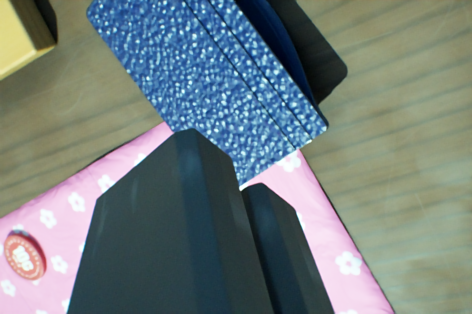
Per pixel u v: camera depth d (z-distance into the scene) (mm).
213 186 69
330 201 250
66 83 291
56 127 305
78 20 273
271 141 233
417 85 216
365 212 245
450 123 216
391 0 209
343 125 235
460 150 218
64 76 289
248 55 222
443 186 226
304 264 75
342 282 262
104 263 71
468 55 204
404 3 207
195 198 66
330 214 251
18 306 380
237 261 60
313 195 252
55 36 282
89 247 76
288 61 226
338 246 256
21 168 329
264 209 80
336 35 222
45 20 281
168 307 56
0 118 321
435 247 237
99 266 71
